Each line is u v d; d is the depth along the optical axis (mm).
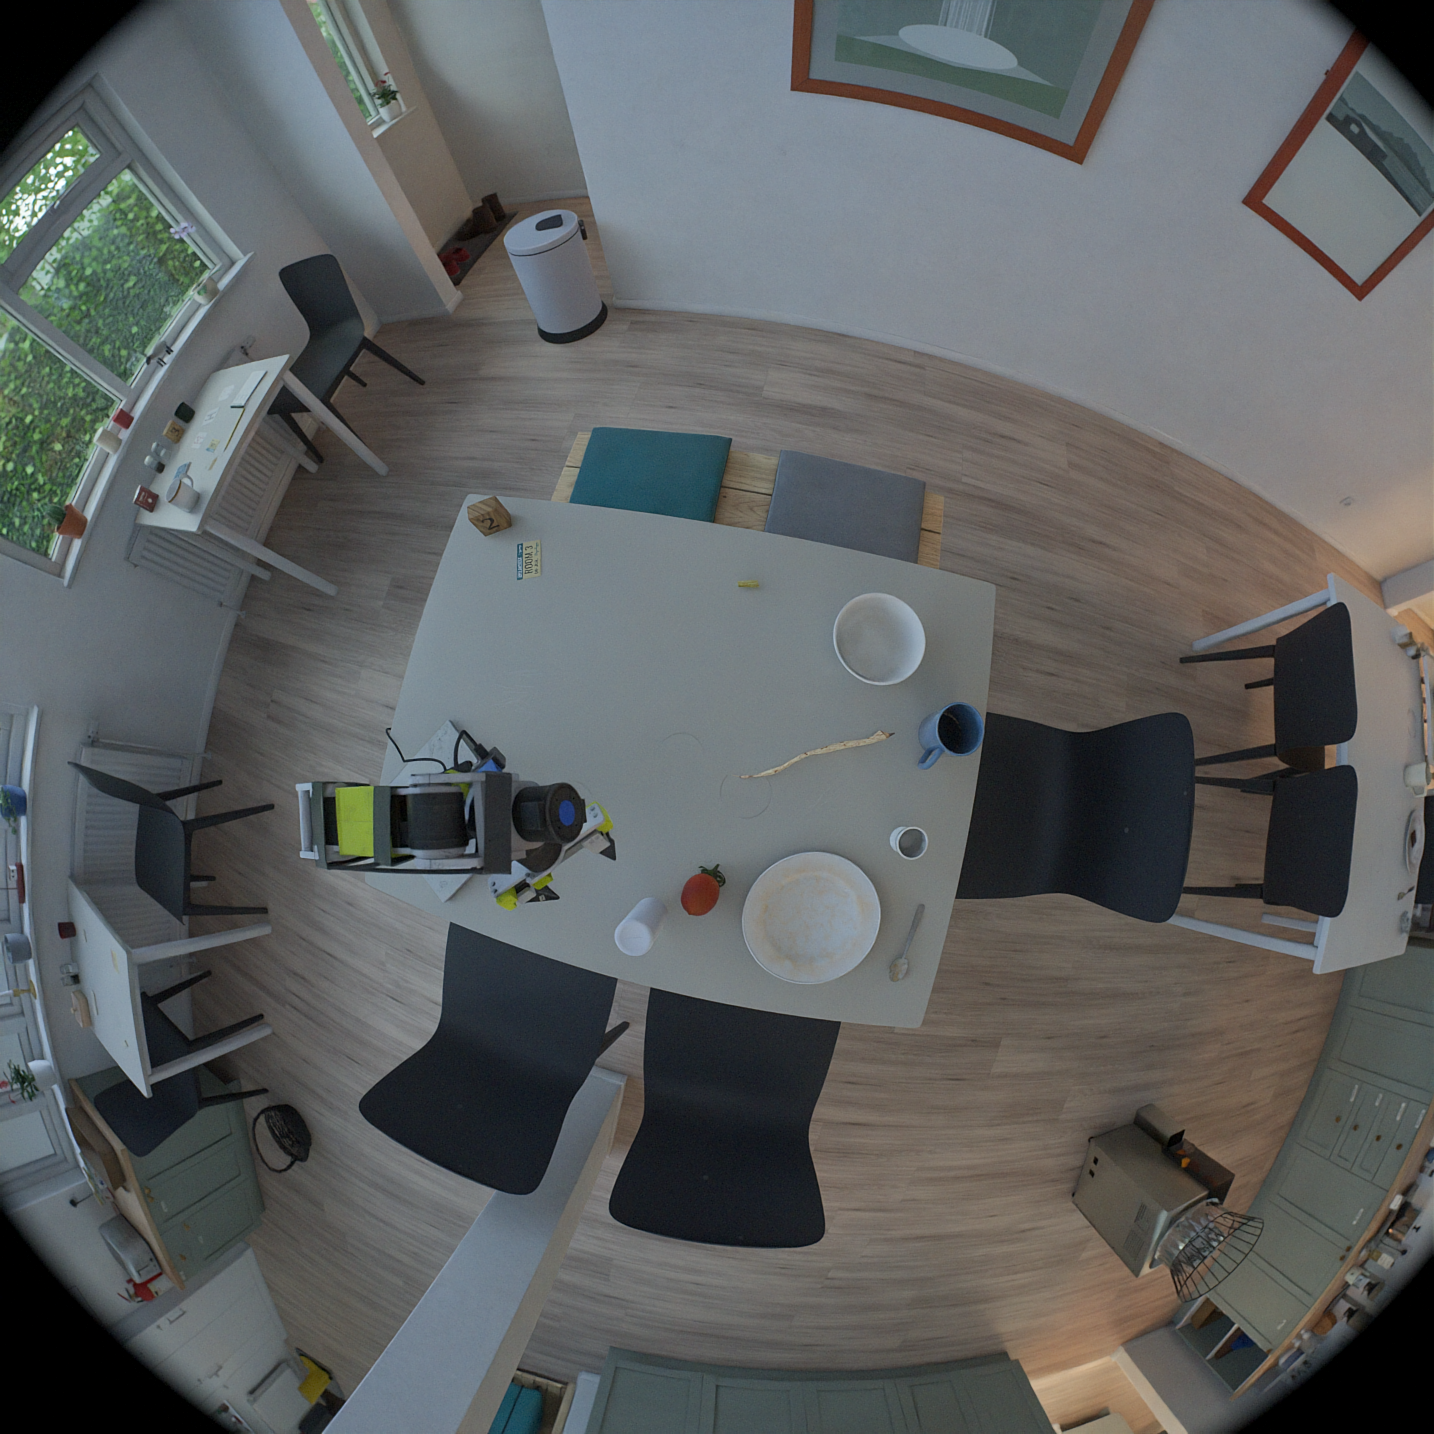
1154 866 771
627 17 648
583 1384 879
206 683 1595
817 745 826
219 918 1455
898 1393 762
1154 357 1396
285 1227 1078
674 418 1808
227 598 1581
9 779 606
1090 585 1653
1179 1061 1268
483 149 1794
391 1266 1094
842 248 1465
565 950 769
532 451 1800
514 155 1866
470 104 1464
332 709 1625
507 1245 569
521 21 1001
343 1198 1182
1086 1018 1352
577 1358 996
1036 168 907
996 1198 1204
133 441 947
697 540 897
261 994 1394
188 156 515
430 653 871
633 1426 570
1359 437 1042
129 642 1146
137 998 741
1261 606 1627
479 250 2118
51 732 789
